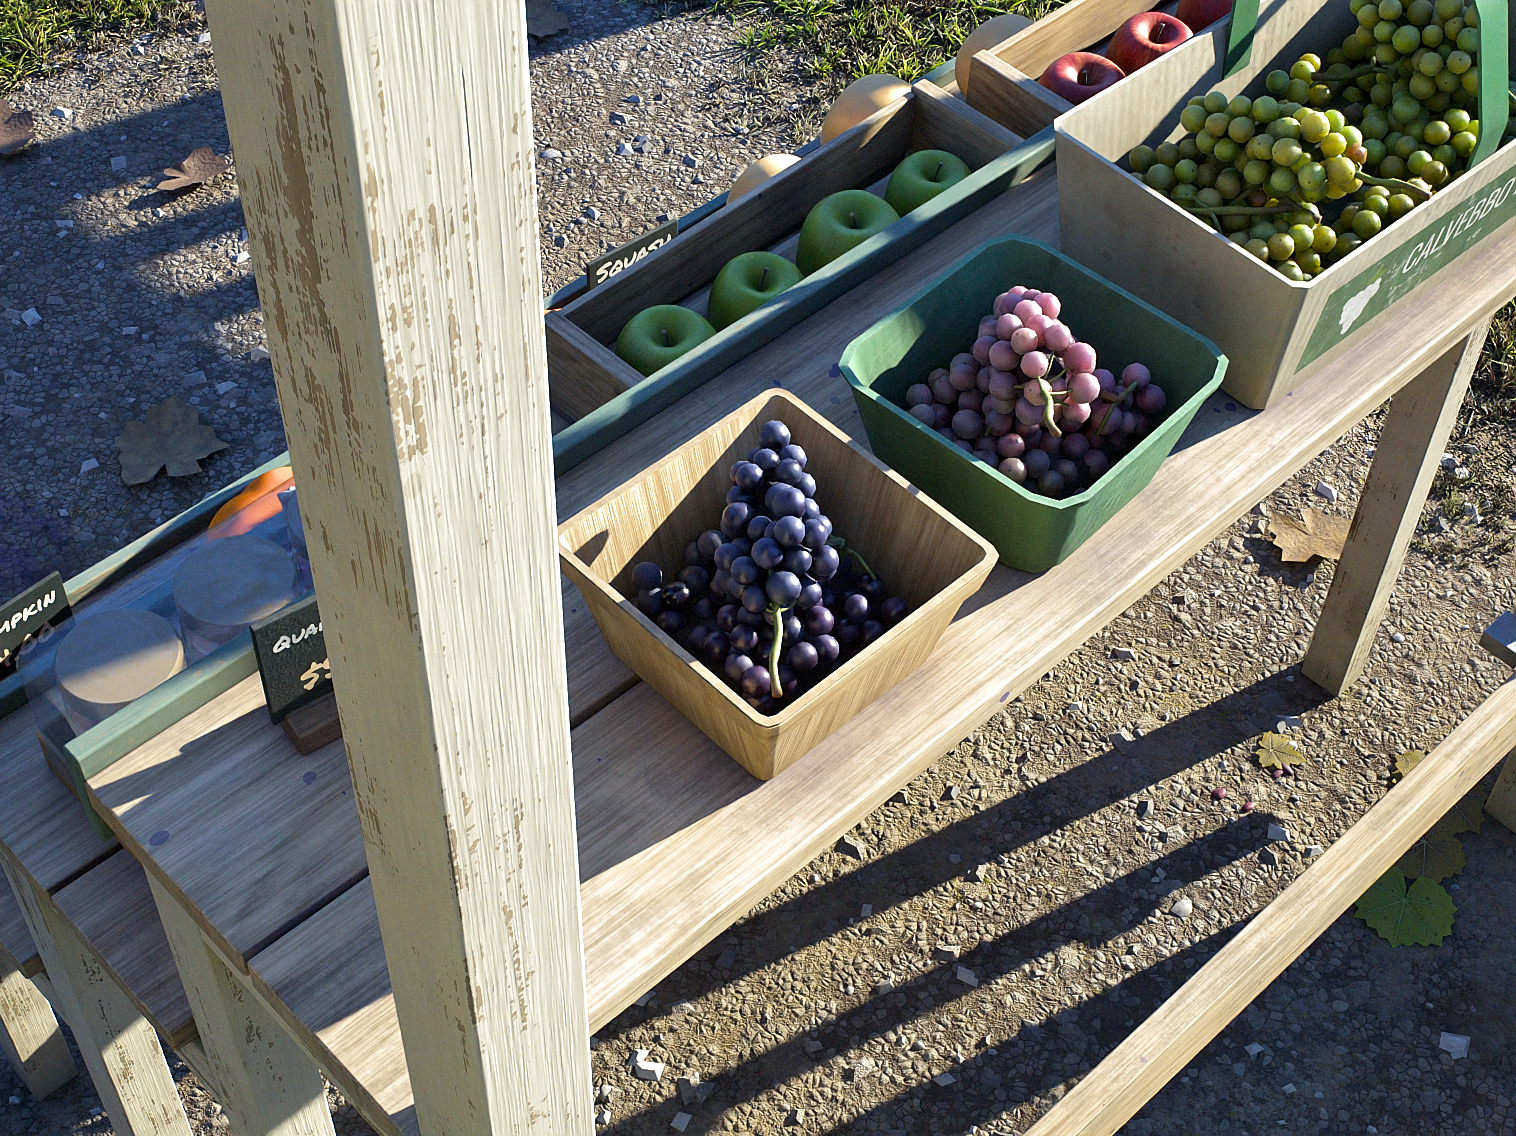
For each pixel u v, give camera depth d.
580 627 1.031
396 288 0.491
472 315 0.516
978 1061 1.912
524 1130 0.808
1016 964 1.976
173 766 0.974
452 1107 0.802
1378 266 1.099
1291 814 2.089
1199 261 1.092
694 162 2.687
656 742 0.989
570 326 1.388
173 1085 1.530
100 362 2.441
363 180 0.464
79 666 1.168
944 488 1.046
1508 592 2.276
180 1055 1.210
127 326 2.480
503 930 0.705
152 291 2.518
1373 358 1.163
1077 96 1.566
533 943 0.726
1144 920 2.009
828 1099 1.885
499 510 0.569
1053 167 1.258
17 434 2.367
